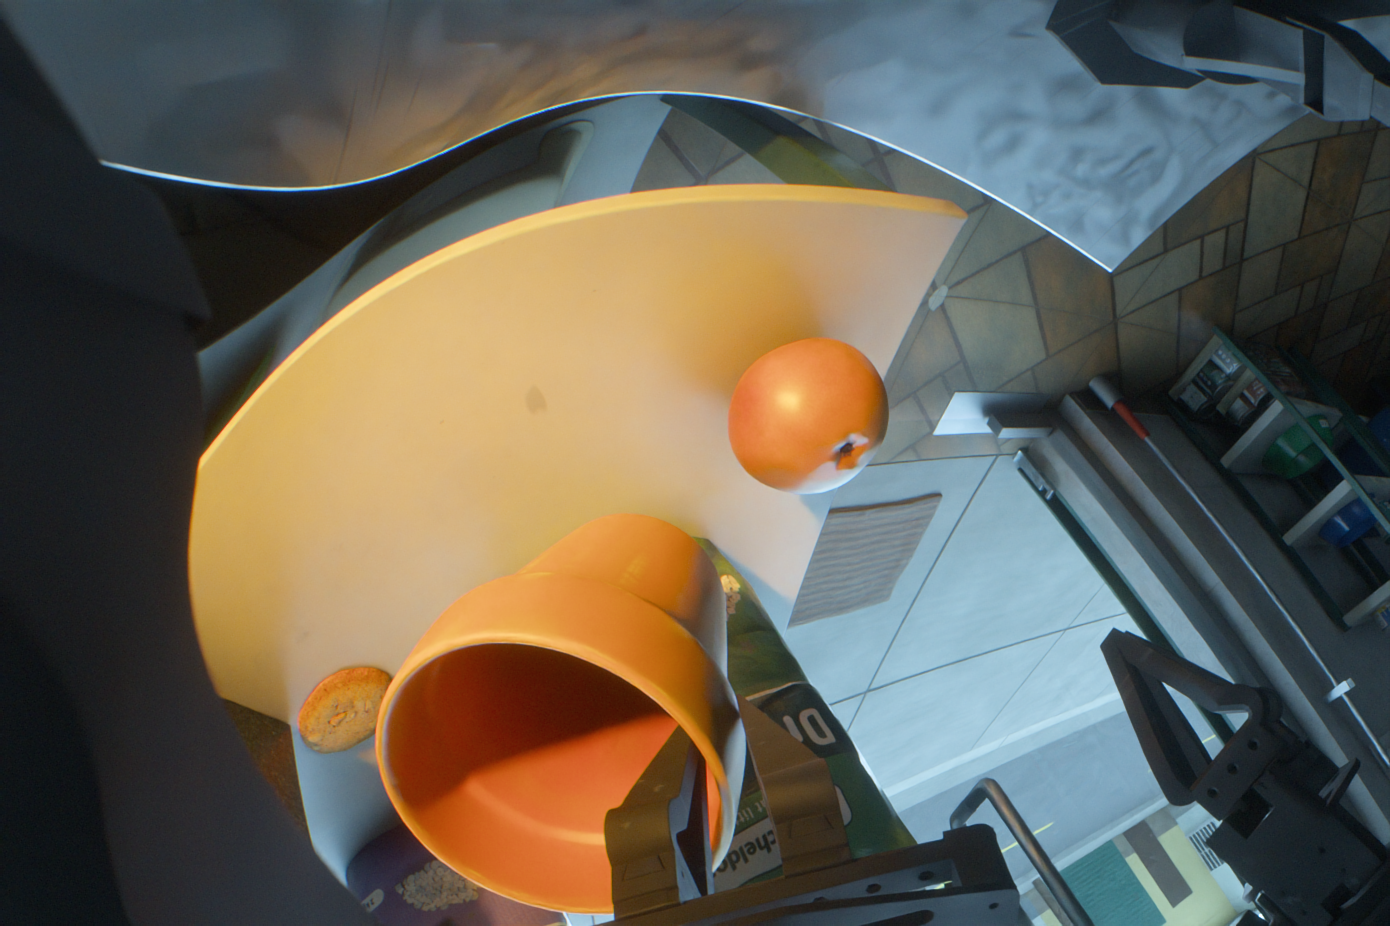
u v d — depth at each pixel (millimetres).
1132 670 290
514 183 202
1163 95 326
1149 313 1343
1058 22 210
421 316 123
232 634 147
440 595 274
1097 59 262
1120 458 1513
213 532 78
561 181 250
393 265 156
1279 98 351
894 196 248
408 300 107
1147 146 386
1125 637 290
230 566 114
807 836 193
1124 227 483
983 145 329
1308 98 251
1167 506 1523
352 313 74
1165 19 197
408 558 236
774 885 185
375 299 83
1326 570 1862
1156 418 1687
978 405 1371
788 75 187
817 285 272
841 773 395
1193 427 1705
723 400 308
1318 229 1239
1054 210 429
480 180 179
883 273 288
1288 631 1598
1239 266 1294
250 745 191
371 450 163
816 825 196
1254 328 1589
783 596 520
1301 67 217
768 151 268
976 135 317
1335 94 229
